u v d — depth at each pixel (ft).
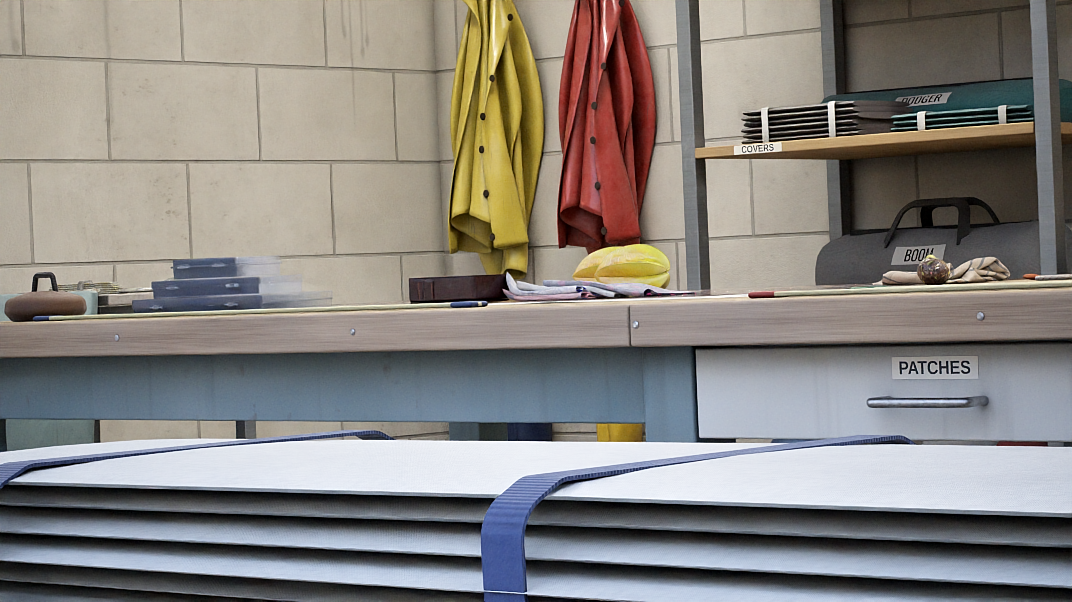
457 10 22.392
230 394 11.125
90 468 4.786
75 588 4.900
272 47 21.243
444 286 11.425
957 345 8.685
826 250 19.087
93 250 19.903
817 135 17.930
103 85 20.005
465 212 21.607
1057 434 8.450
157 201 20.358
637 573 3.942
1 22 19.339
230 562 4.410
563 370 9.913
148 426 20.245
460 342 9.893
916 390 8.794
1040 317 8.270
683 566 3.804
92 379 11.715
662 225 21.031
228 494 4.638
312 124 21.538
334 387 10.716
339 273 21.718
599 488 3.933
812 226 20.082
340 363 10.688
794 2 20.115
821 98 19.985
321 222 21.586
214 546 4.622
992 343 8.602
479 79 21.696
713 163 20.676
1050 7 16.661
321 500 4.443
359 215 21.894
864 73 19.722
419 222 22.395
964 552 3.629
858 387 8.946
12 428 16.762
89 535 4.662
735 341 9.054
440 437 22.518
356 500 4.404
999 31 18.950
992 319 8.384
